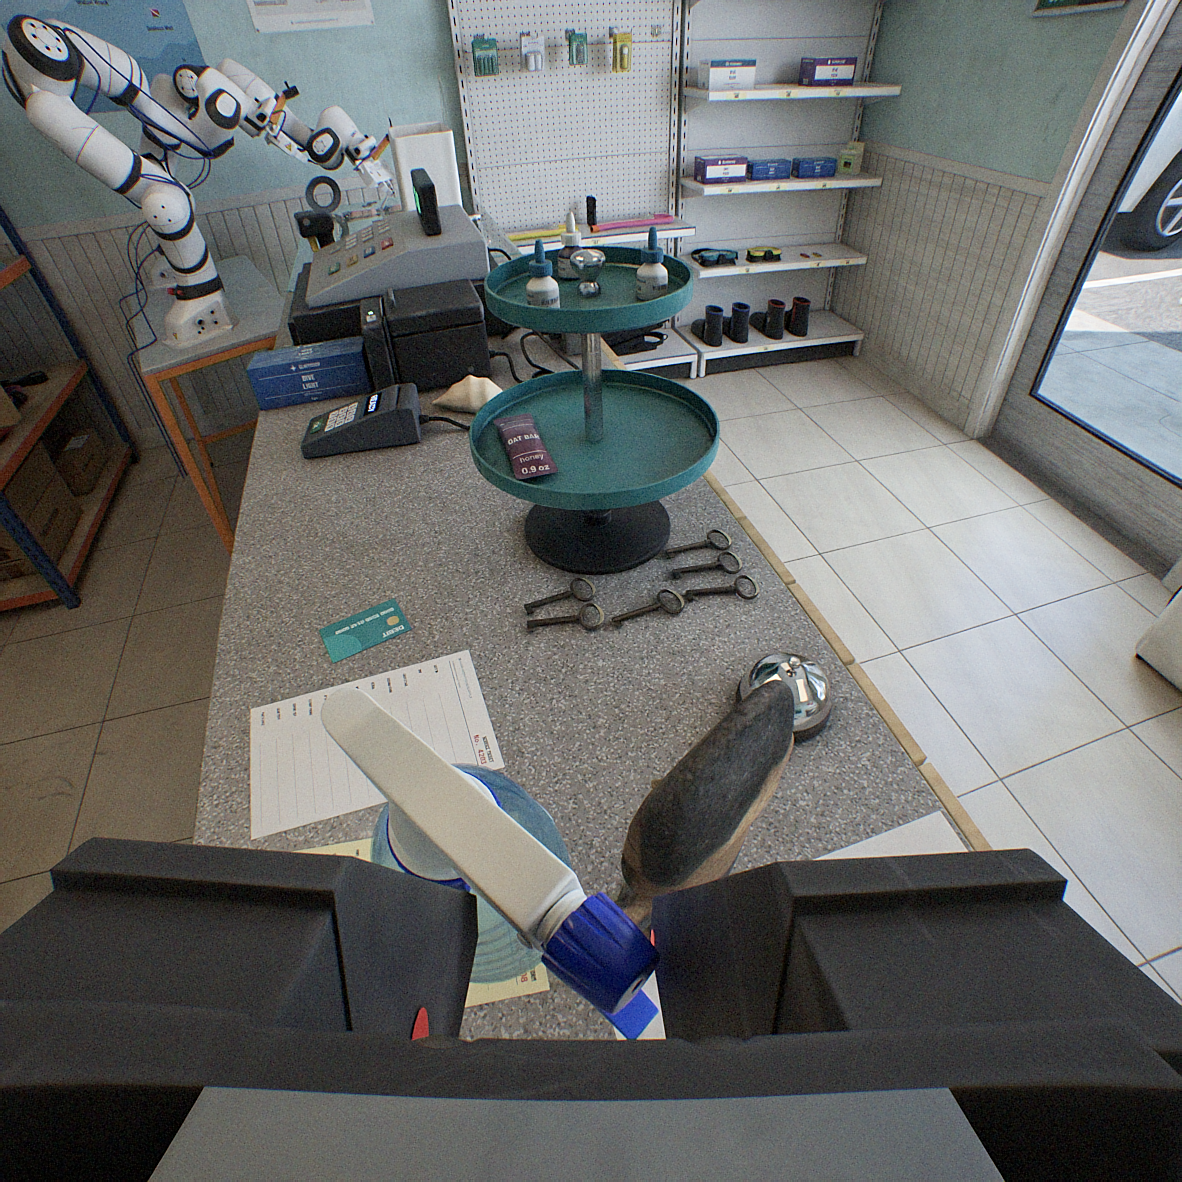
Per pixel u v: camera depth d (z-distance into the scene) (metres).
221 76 1.629
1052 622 1.892
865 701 0.578
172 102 1.820
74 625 2.067
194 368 1.652
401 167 1.470
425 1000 0.082
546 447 0.684
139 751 1.691
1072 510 2.290
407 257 1.084
